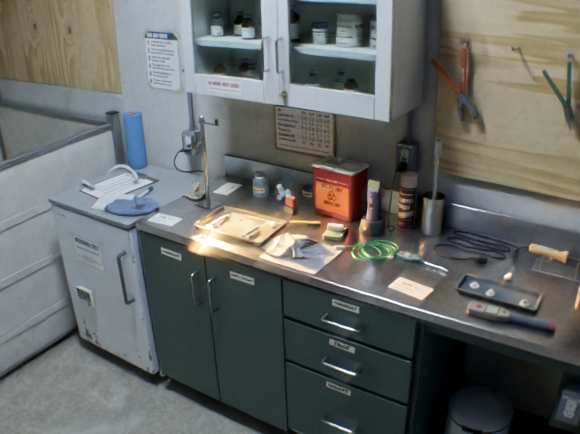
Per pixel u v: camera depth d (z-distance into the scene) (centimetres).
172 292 247.9
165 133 301.6
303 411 232.3
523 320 173.0
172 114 293.9
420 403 208.6
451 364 235.8
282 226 232.5
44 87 343.5
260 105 262.9
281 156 267.4
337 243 223.4
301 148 258.7
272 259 212.4
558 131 196.2
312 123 250.8
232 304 230.0
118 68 302.6
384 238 226.4
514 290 190.7
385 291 193.2
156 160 312.9
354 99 202.7
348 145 246.6
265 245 221.1
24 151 371.8
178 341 259.4
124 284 255.2
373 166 244.0
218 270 226.9
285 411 238.3
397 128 231.6
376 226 226.1
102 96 317.6
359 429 219.2
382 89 195.7
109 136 313.2
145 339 270.5
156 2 272.3
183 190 275.9
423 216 226.6
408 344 191.4
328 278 201.1
